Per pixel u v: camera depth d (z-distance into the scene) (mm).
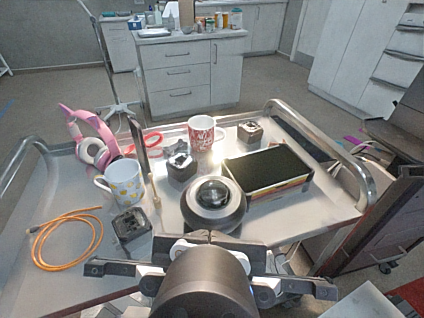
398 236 774
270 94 2748
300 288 149
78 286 388
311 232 472
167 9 2046
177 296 88
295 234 461
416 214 683
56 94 2817
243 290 101
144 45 1727
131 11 3227
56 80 3209
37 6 3029
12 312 362
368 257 884
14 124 2239
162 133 766
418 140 600
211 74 2070
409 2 1655
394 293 1022
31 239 459
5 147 1933
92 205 526
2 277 403
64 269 411
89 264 152
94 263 153
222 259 122
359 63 2094
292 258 1145
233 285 99
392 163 611
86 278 398
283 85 2974
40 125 2220
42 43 3277
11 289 388
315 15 3160
